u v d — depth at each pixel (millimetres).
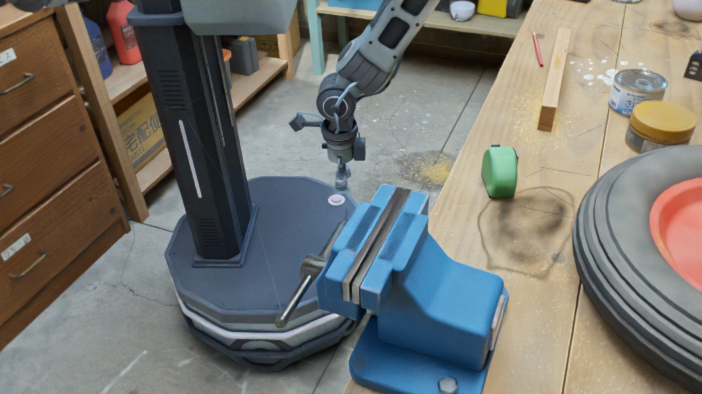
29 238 1623
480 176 815
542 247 702
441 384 536
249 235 1590
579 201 766
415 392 539
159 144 2179
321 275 563
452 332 532
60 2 1213
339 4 2654
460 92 2701
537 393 550
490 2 2492
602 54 1098
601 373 565
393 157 2312
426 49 2975
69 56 2038
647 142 825
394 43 939
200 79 1204
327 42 3177
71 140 1685
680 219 661
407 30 917
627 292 552
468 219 746
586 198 677
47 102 1581
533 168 826
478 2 2526
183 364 1584
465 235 723
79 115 1692
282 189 1756
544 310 627
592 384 556
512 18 2504
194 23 1055
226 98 1379
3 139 1492
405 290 524
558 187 791
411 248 529
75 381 1553
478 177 814
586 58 1087
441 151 2344
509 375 566
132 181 1953
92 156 1773
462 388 541
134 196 1978
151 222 2051
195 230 1445
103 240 1915
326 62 2988
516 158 758
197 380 1544
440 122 2503
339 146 1069
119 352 1622
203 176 1335
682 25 1187
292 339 1472
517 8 2467
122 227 1986
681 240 633
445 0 2548
